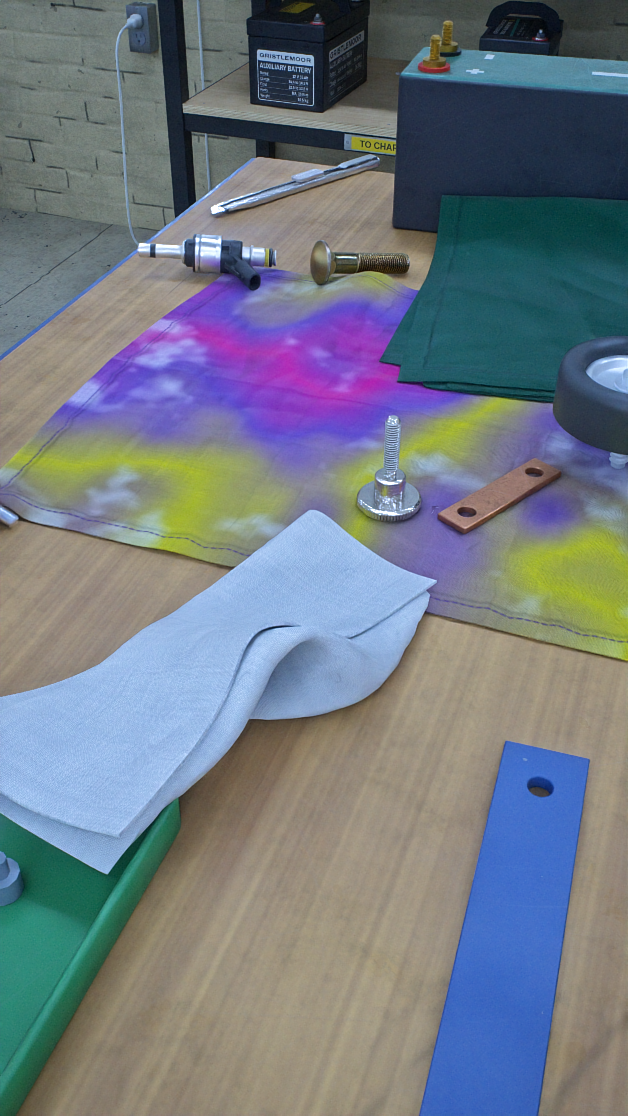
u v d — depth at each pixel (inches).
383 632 14.09
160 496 17.03
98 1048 10.11
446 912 11.26
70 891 11.30
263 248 23.52
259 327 21.63
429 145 24.48
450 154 24.47
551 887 11.28
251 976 10.69
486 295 22.51
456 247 24.41
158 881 11.54
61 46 110.42
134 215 118.84
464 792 12.51
